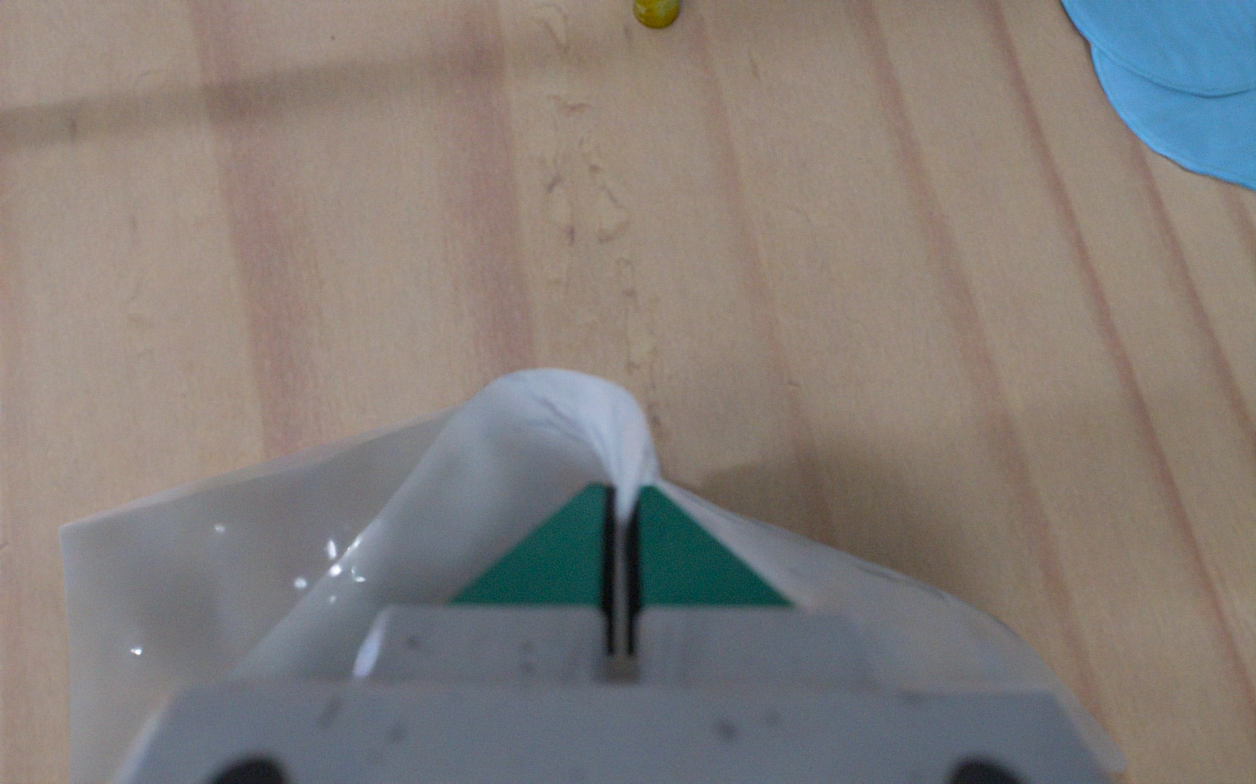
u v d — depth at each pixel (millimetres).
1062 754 51
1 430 207
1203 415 212
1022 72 238
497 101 233
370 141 229
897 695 55
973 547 202
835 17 242
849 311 218
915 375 214
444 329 215
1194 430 211
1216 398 213
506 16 240
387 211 224
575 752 51
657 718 53
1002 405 212
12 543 200
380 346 214
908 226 225
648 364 214
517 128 231
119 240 221
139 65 235
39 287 217
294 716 53
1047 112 234
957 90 236
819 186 227
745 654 70
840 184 228
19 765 187
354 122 231
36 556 199
